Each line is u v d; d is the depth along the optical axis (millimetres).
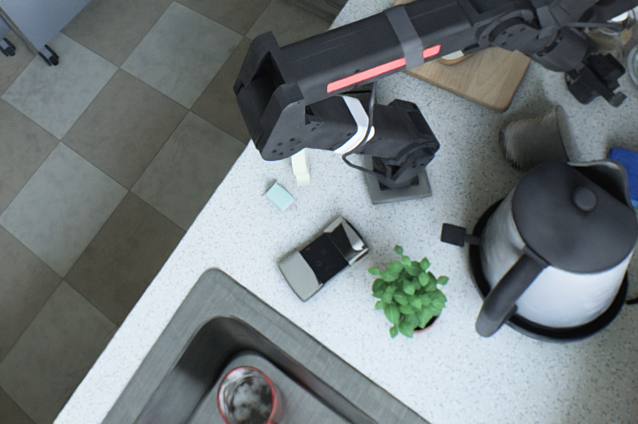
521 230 745
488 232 867
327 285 968
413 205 998
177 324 985
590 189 730
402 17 714
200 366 1031
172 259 1040
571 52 792
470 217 971
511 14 702
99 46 2420
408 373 888
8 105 2379
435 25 708
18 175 2223
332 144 816
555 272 733
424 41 702
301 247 1004
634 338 851
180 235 1990
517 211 756
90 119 2270
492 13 702
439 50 722
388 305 831
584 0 730
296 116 696
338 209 1020
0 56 2503
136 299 1923
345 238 978
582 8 738
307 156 1064
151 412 957
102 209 2090
